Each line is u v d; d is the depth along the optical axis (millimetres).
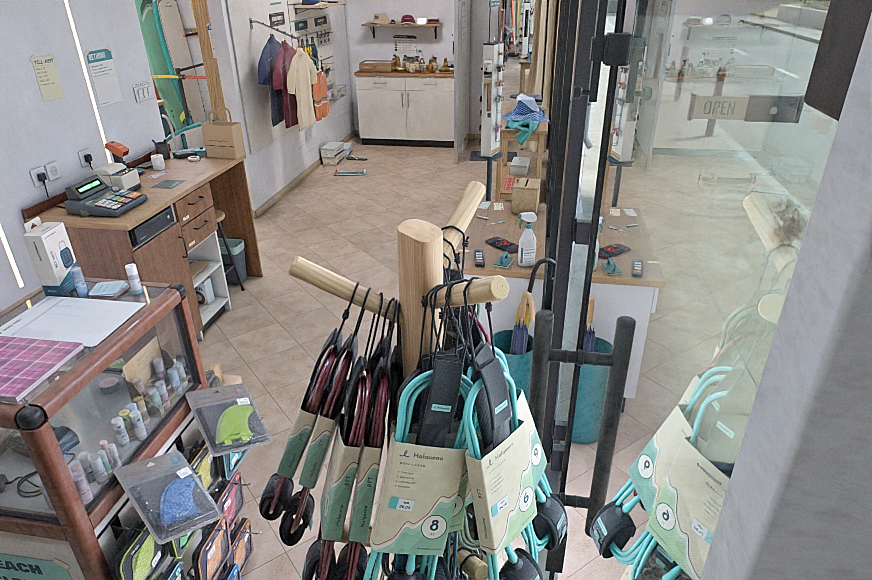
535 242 2744
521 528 878
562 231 2186
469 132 7865
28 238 1585
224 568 2007
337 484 906
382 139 7652
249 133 5177
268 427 2951
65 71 3168
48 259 1612
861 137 176
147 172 3631
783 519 222
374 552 832
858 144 177
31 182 3005
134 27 3672
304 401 1069
